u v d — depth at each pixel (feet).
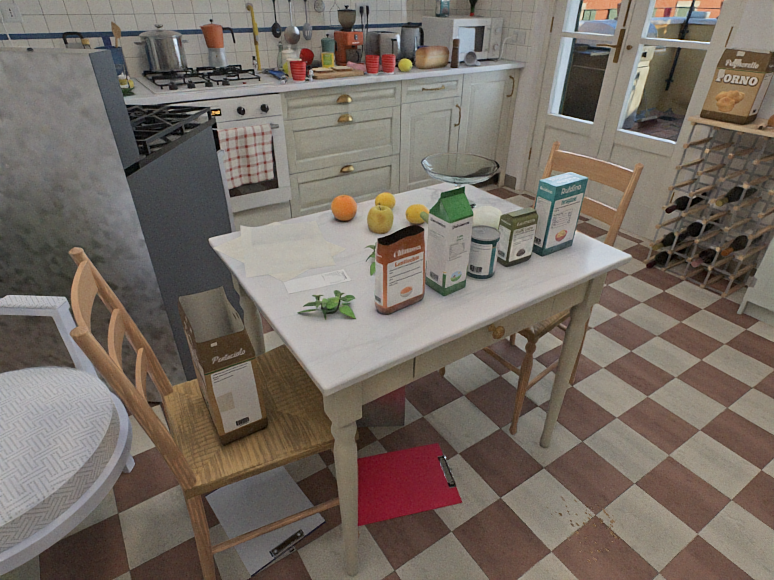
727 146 7.922
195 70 8.921
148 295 5.028
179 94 7.358
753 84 6.933
